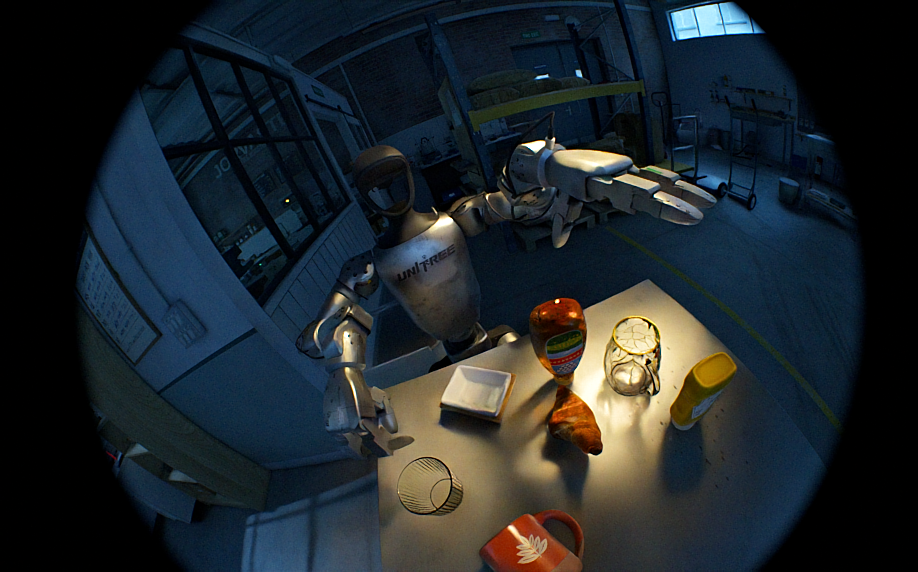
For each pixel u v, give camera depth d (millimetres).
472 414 421
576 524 248
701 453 252
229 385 859
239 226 3814
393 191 3963
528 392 458
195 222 552
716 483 208
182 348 697
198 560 689
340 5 1790
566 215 291
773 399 232
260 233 4218
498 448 393
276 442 1166
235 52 712
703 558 143
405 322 1345
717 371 216
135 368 663
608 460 313
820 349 635
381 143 3944
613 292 1699
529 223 2461
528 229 2539
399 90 3475
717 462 228
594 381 424
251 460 1281
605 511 258
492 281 2306
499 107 1757
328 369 315
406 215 519
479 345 734
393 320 1324
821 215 1148
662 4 2299
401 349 1438
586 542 235
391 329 1352
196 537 866
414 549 288
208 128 2644
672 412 283
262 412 995
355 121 3286
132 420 543
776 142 2106
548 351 362
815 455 124
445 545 286
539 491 316
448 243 542
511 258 2496
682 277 1536
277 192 3912
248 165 3442
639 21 2889
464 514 320
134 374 655
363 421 273
